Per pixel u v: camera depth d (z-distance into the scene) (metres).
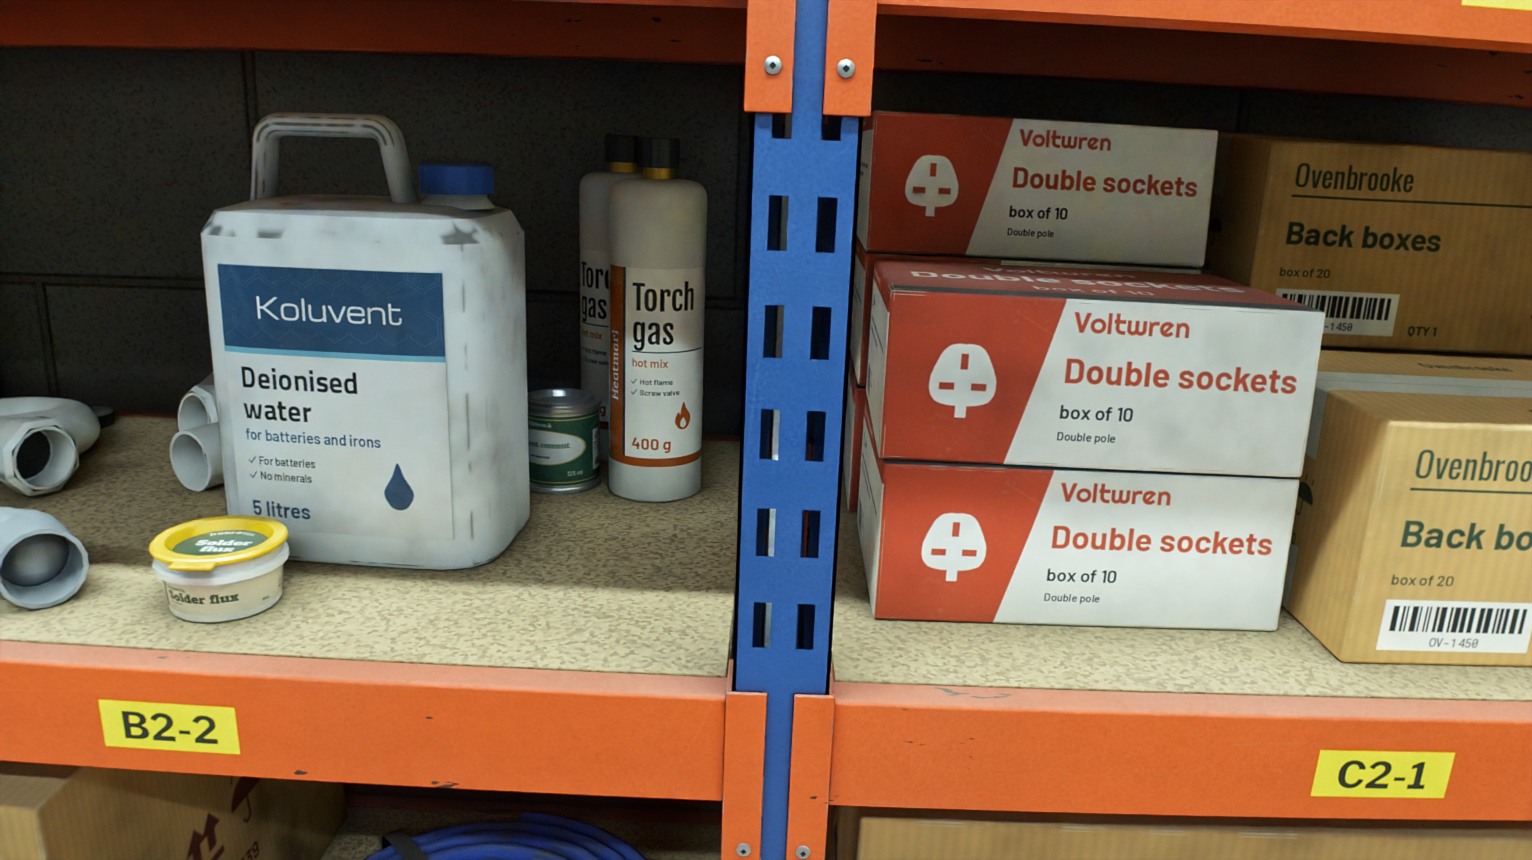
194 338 1.015
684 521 0.795
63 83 0.952
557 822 1.037
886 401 0.612
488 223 0.666
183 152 0.968
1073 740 0.556
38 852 0.624
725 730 0.552
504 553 0.722
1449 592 0.600
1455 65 0.893
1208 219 0.769
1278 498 0.626
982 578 0.637
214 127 0.962
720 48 0.896
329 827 1.052
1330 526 0.634
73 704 0.556
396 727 0.557
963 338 0.602
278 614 0.618
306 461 0.671
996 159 0.758
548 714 0.554
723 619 0.638
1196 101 0.949
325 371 0.654
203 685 0.552
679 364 0.808
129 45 0.899
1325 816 0.567
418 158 0.969
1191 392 0.607
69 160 0.971
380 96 0.954
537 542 0.744
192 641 0.581
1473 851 0.617
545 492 0.841
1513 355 0.787
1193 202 0.765
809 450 0.997
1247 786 0.562
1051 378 0.606
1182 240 0.772
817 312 1.003
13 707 0.557
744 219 0.981
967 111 0.954
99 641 0.575
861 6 0.459
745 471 0.518
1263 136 0.829
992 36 0.892
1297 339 0.599
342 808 1.083
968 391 0.609
